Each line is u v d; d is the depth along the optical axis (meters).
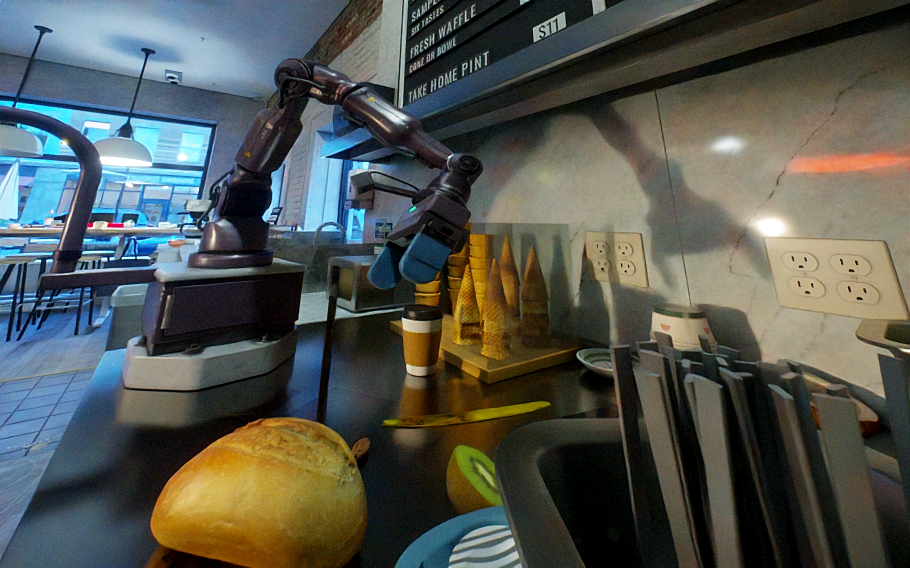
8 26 3.617
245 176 0.618
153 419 0.415
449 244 0.369
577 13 0.910
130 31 3.681
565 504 0.161
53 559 0.244
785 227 0.521
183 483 0.247
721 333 0.557
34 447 1.591
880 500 0.150
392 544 0.258
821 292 0.476
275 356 0.561
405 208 1.385
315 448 0.267
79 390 2.121
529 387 0.509
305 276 1.155
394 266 0.435
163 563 0.242
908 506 0.141
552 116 0.896
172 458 0.348
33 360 2.555
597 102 0.803
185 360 0.494
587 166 0.794
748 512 0.112
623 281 0.683
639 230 0.681
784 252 0.513
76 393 2.085
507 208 0.961
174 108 5.028
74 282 0.517
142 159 3.702
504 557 0.222
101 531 0.266
